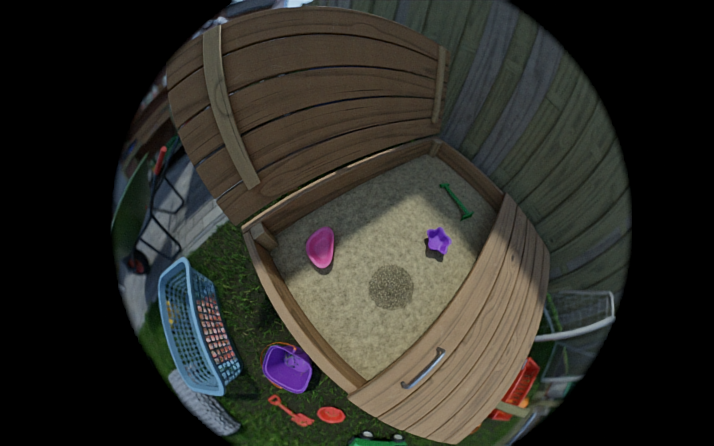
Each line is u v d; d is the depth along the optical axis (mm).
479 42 228
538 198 496
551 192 420
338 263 472
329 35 158
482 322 296
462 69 443
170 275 204
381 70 319
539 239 505
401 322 403
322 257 469
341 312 398
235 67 96
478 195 751
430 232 542
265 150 286
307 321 346
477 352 249
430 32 343
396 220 580
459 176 803
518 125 415
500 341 259
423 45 288
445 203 666
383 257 503
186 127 93
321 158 419
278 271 420
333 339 352
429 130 693
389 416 152
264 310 444
